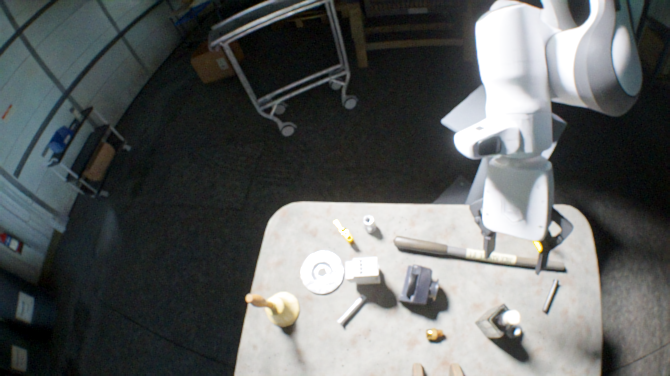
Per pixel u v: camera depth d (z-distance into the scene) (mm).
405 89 2064
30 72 1555
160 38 3686
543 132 245
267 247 678
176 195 2024
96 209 2271
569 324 395
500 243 546
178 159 2267
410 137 1797
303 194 1744
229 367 1238
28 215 1773
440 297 522
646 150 1200
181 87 3086
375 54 2423
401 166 1691
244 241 1655
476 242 563
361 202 1621
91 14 2222
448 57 2197
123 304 1578
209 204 1885
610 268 975
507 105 256
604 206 1167
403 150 1752
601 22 135
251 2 4511
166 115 2793
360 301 548
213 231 1749
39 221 1937
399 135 1826
